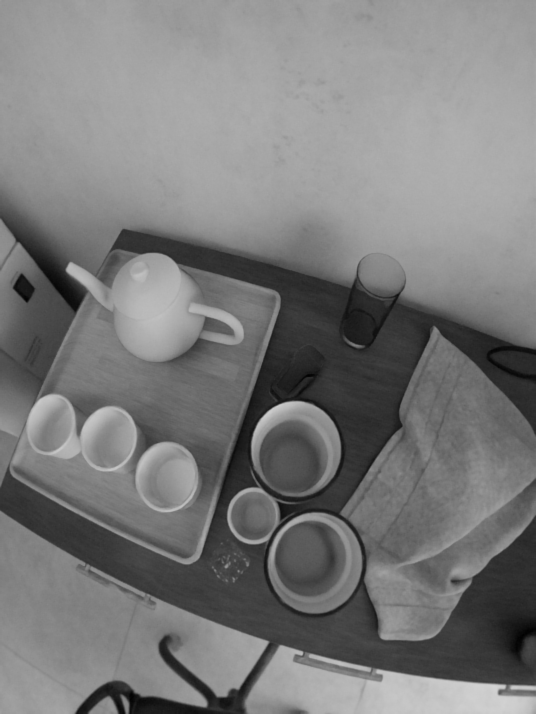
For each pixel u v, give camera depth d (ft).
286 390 1.406
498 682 1.015
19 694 2.936
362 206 1.296
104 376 1.452
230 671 3.234
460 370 1.439
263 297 1.578
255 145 1.203
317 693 3.142
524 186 0.958
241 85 1.006
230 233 1.678
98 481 1.296
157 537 1.229
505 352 1.525
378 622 1.114
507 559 1.198
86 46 0.962
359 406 1.435
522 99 0.741
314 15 0.758
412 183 1.130
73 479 1.295
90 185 1.633
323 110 1.008
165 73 1.021
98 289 1.366
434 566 1.145
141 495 1.125
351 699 3.106
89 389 1.431
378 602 1.124
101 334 1.523
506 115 0.801
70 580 3.525
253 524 1.237
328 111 1.006
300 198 1.362
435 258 1.385
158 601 3.497
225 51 0.914
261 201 1.440
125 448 1.326
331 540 1.175
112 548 1.224
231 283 1.568
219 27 0.848
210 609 1.157
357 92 0.921
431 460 1.280
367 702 3.085
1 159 1.592
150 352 1.290
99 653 3.237
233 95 1.046
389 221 1.312
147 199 1.624
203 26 0.854
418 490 1.274
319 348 1.524
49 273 2.729
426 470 1.268
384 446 1.370
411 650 1.092
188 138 1.250
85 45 0.959
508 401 1.405
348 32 0.774
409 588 1.171
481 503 1.188
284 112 1.055
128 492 1.285
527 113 0.766
